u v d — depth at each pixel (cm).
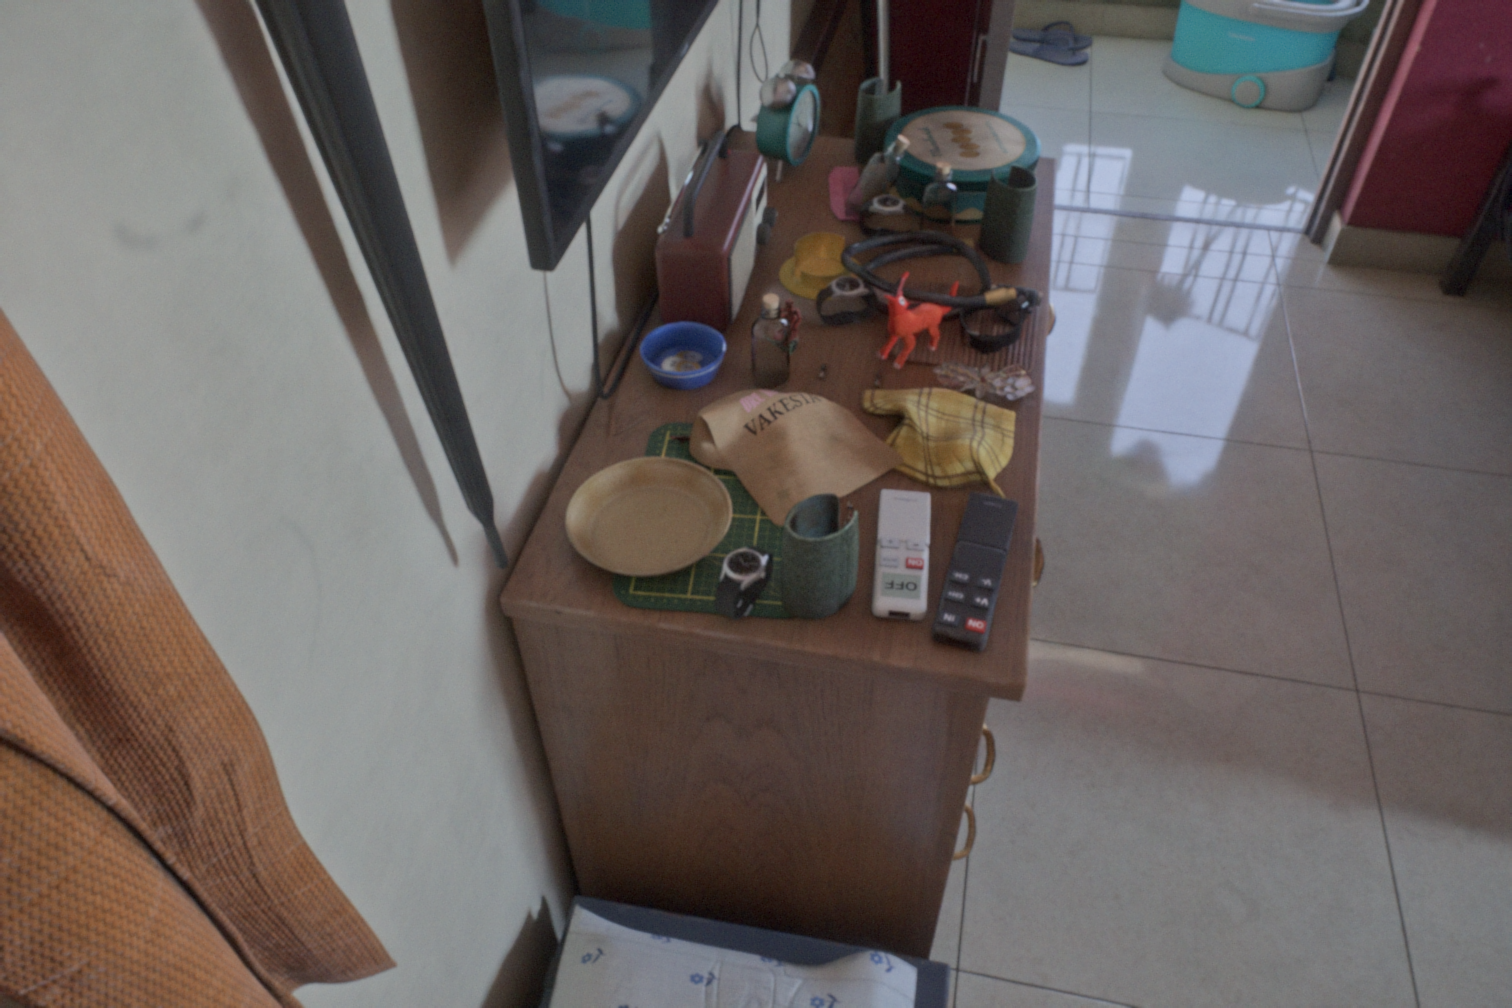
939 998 117.9
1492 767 175.3
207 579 59.7
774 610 95.4
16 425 36.9
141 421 53.1
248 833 56.1
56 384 47.8
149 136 51.0
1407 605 198.5
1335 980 152.4
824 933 130.4
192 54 52.9
